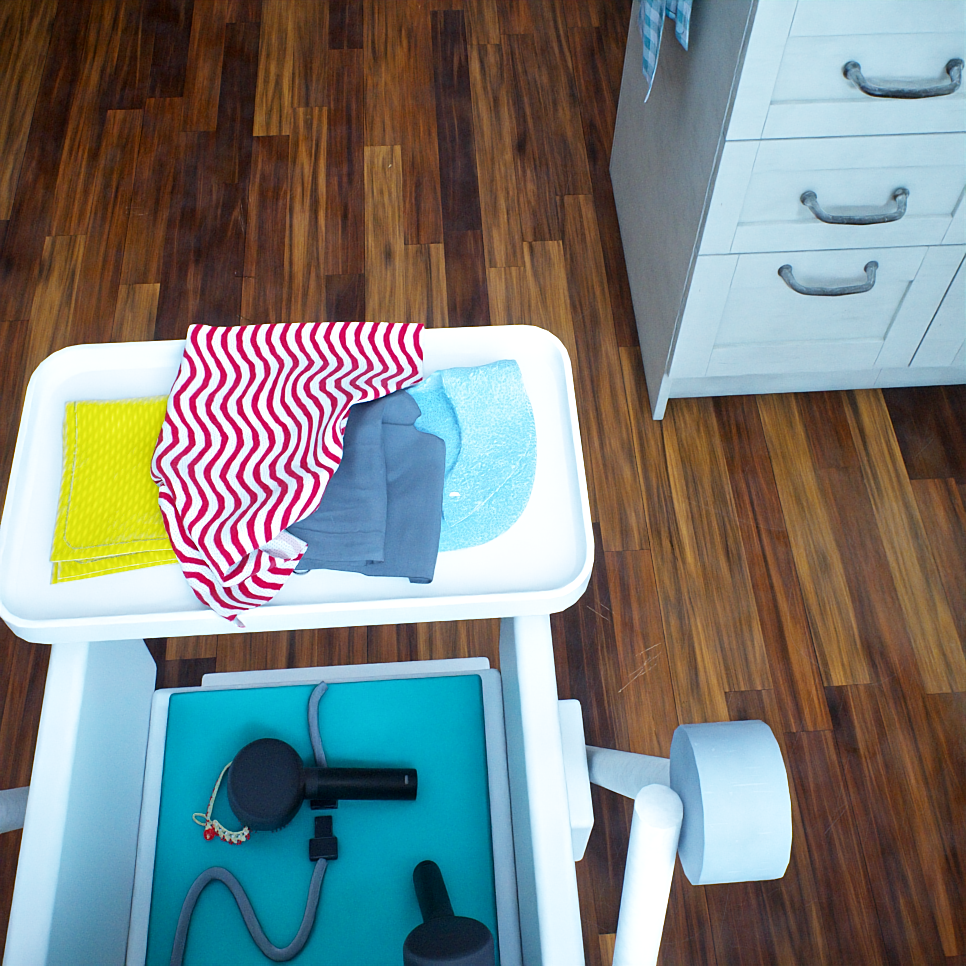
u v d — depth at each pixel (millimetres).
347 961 854
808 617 1579
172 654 1532
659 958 1336
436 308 1870
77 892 760
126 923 874
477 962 726
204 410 858
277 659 1531
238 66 2190
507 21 2280
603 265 1928
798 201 1384
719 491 1688
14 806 823
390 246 1943
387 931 866
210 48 2217
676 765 549
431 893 820
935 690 1524
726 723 536
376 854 897
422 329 905
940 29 1187
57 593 796
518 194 2016
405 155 2065
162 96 2139
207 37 2235
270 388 873
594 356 1821
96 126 2091
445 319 1857
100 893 811
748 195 1370
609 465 1709
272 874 887
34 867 720
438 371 864
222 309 1860
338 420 820
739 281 1482
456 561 816
